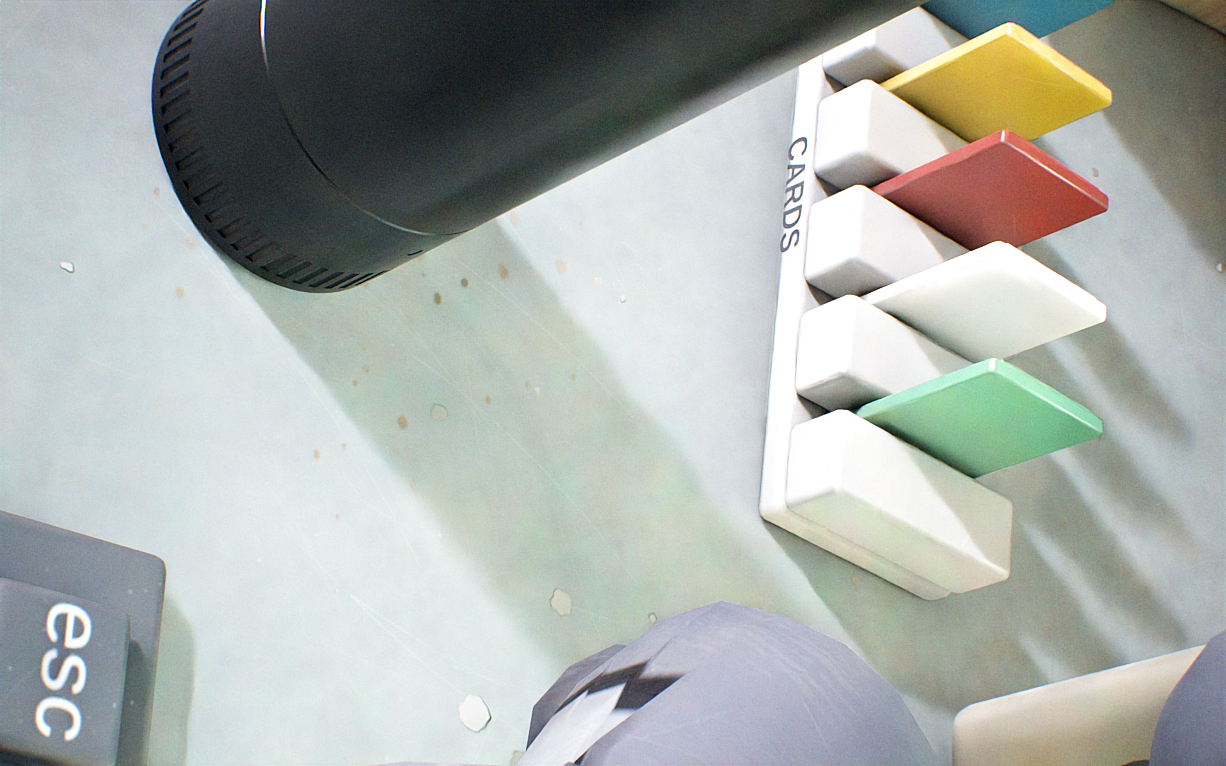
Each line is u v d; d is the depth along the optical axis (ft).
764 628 0.347
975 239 1.247
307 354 1.028
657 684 0.338
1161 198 1.458
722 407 1.176
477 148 0.924
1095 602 1.317
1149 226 1.442
